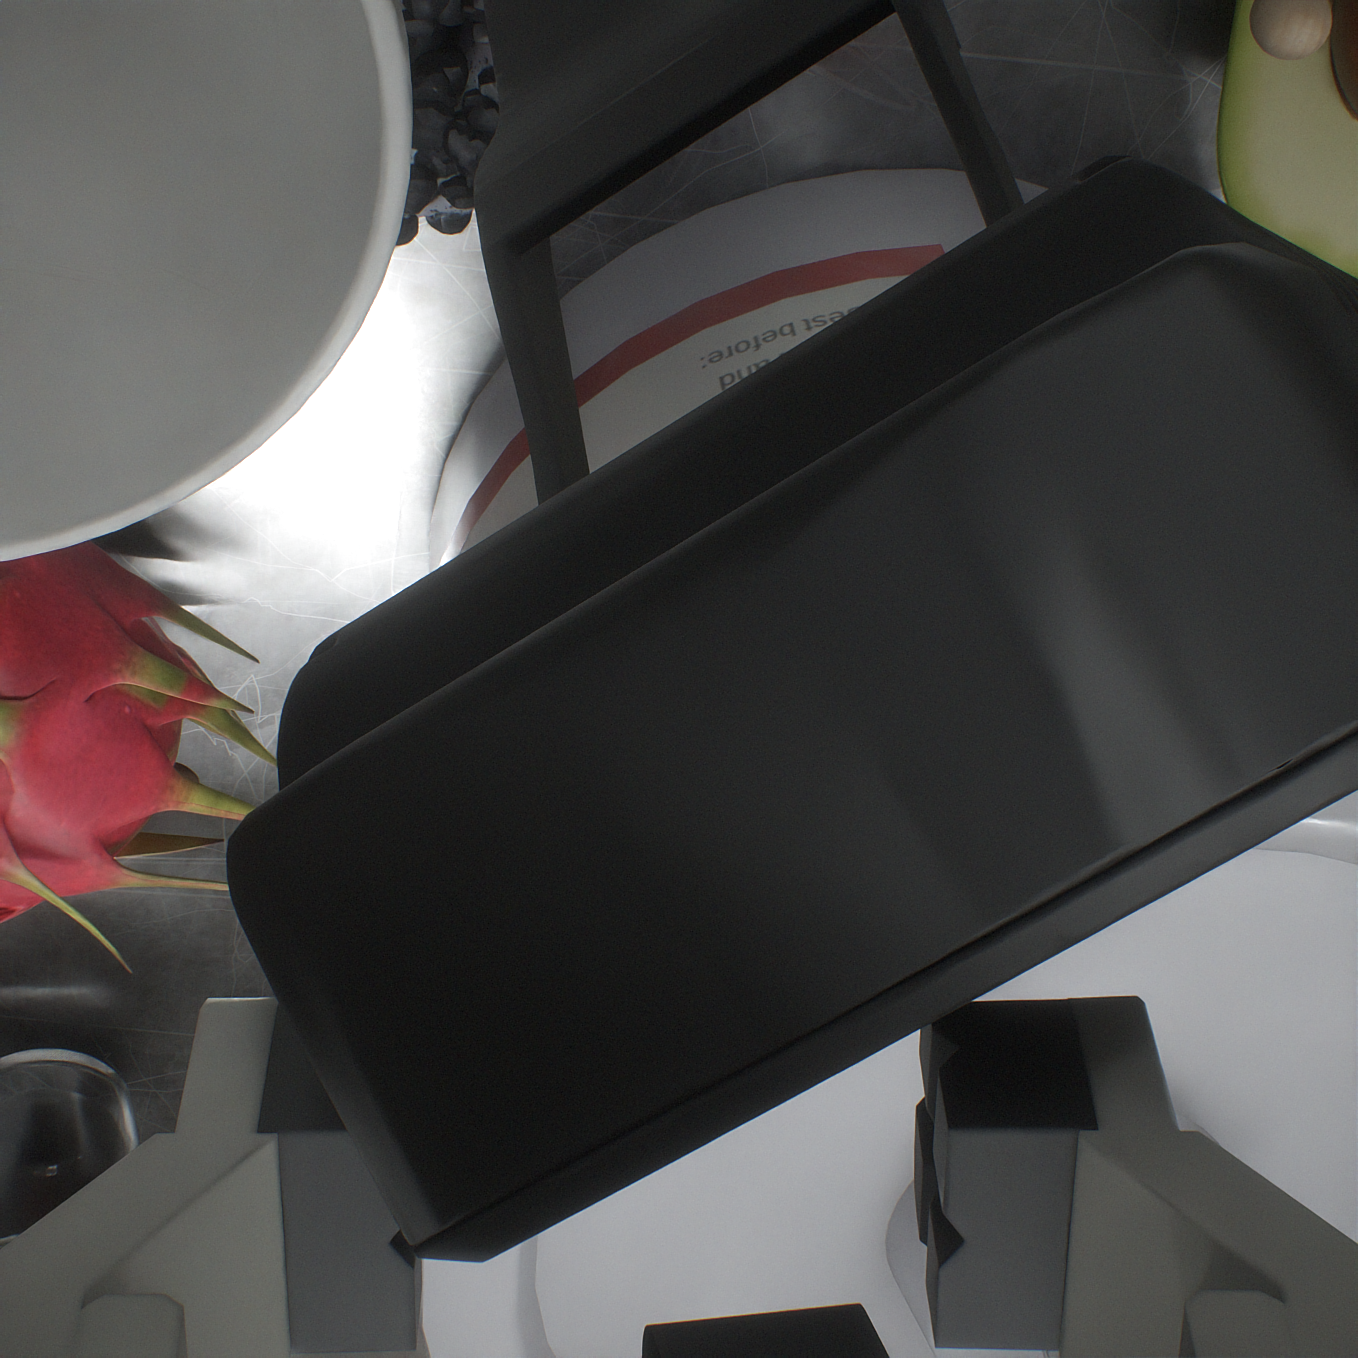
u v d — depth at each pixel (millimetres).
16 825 588
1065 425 166
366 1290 201
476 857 176
